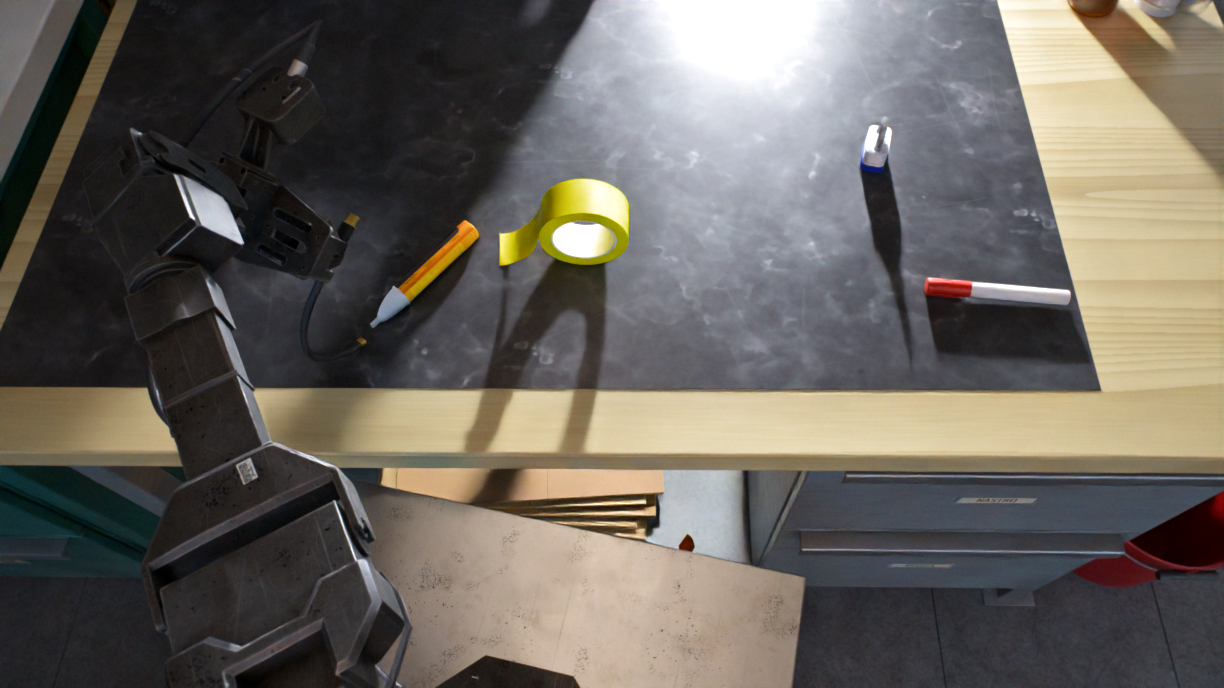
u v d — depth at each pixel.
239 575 0.397
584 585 0.815
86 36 1.154
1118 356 0.816
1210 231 0.879
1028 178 0.918
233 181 0.607
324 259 0.624
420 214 0.924
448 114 0.990
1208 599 1.522
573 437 0.797
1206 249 0.869
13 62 0.986
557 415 0.808
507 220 0.916
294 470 0.423
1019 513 1.003
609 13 1.060
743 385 0.815
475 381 0.827
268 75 0.622
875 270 0.870
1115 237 0.880
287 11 1.082
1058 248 0.875
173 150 0.550
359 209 0.930
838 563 1.238
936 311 0.845
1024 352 0.821
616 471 1.442
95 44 1.167
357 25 1.065
